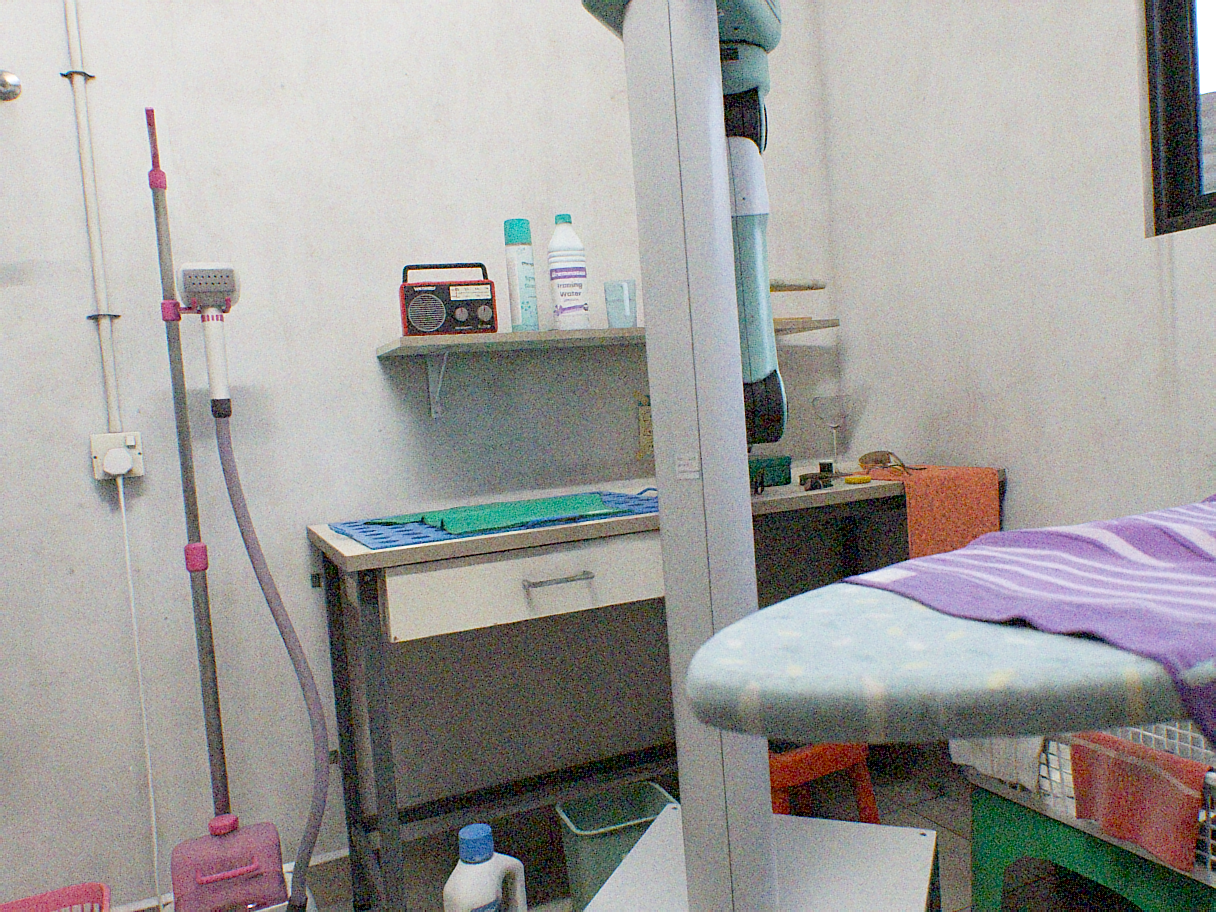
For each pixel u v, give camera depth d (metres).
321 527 1.914
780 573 2.477
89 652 1.827
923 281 2.226
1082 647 0.489
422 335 1.874
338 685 1.948
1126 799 1.362
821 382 2.519
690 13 1.131
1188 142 1.691
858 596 0.647
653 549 1.702
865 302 2.421
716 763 1.180
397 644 2.070
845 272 2.482
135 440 1.817
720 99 1.165
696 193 1.140
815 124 2.495
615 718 2.290
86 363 1.815
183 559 1.892
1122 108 1.726
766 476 2.024
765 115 1.349
